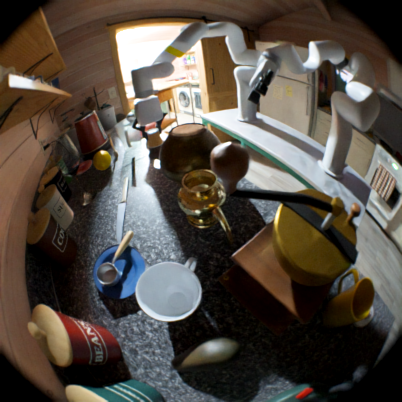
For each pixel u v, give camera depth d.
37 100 0.220
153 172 0.518
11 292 0.079
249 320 0.206
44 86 0.183
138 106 0.502
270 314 0.197
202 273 0.284
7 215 0.176
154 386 0.106
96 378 0.084
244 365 0.138
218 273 0.280
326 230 0.126
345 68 0.208
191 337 0.196
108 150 0.709
